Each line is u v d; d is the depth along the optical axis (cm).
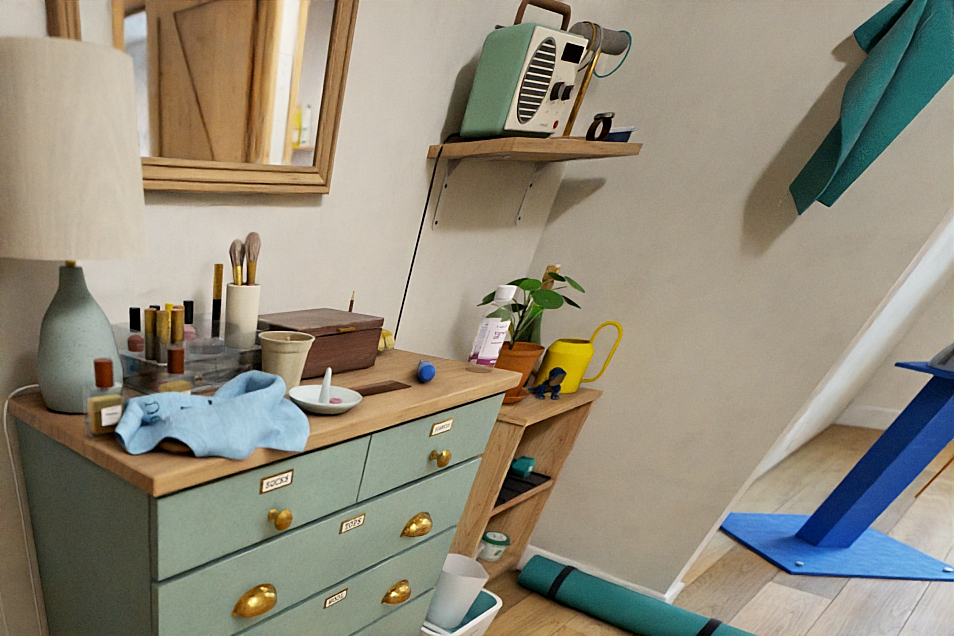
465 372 110.8
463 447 113.4
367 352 109.7
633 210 153.4
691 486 163.0
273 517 85.0
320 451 85.5
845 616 185.1
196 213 100.3
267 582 94.1
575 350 160.8
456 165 131.5
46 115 62.4
